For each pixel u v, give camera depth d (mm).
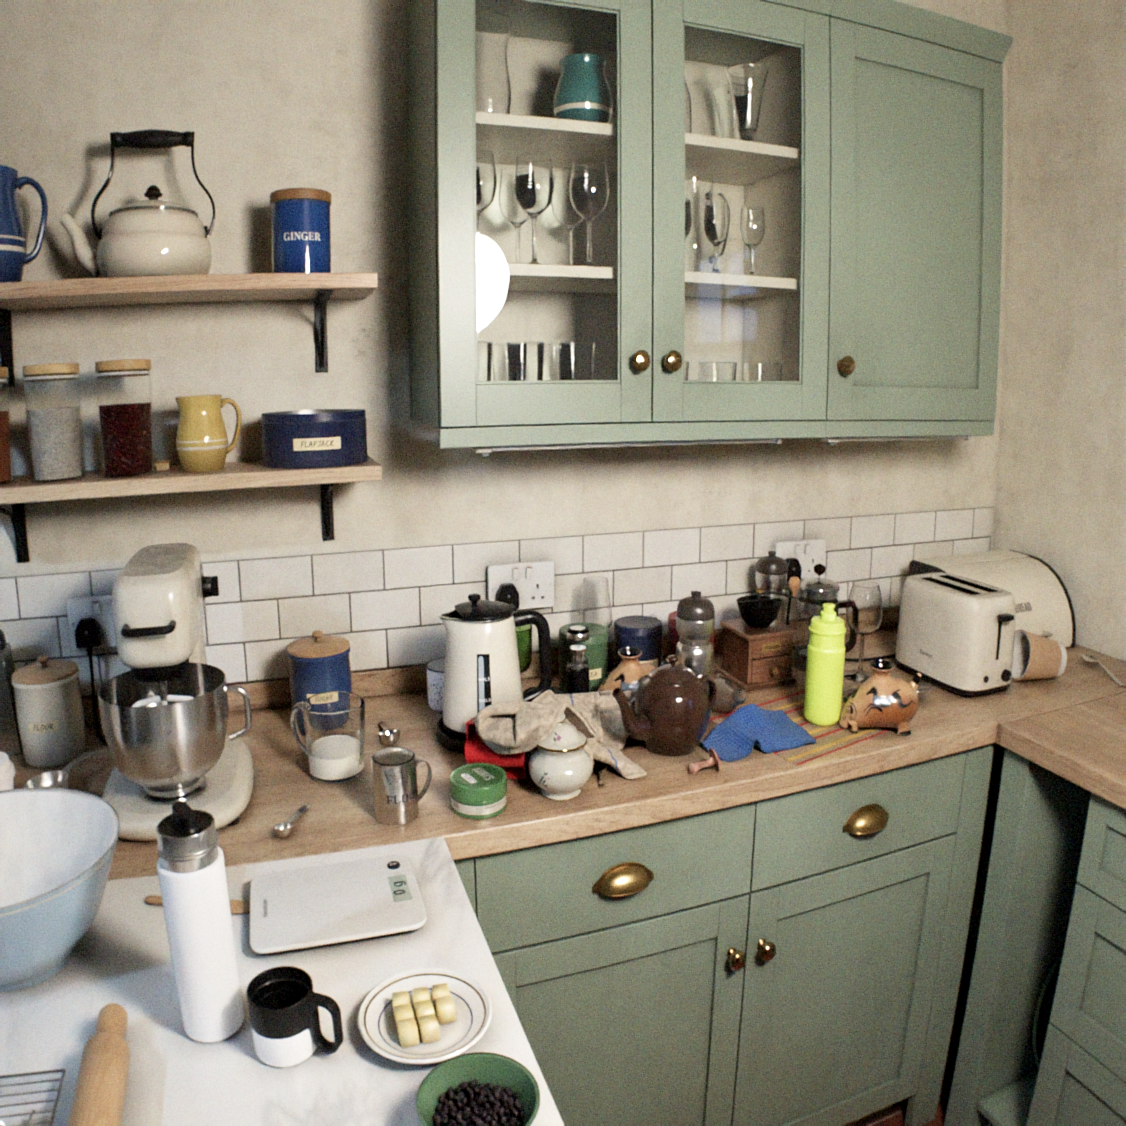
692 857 1428
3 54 1376
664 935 1437
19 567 1533
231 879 1114
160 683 1246
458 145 1375
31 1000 845
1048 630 2006
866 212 1666
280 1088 762
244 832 1238
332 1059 805
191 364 1589
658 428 1581
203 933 791
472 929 1027
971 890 1696
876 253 1688
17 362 1477
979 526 2307
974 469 2283
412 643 1815
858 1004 1646
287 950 965
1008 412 2259
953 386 1809
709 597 2042
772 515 2078
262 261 1603
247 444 1649
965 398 1816
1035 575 2069
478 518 1832
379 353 1708
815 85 1575
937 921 1674
